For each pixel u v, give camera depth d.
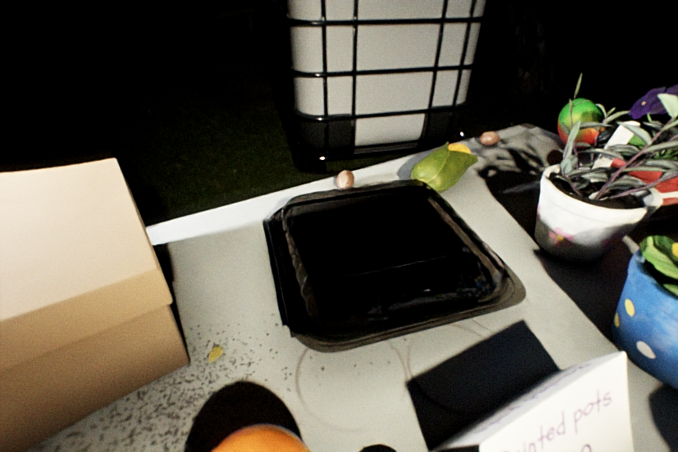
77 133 2.364
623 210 0.376
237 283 0.399
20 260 0.257
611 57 4.368
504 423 0.218
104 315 0.246
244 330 0.350
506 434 0.213
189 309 0.369
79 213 0.301
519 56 2.932
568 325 0.364
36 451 0.277
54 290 0.235
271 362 0.323
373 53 1.735
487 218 0.509
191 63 3.875
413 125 2.016
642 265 0.309
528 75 2.986
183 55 4.141
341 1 1.575
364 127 1.941
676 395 0.318
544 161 0.655
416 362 0.327
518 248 0.458
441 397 0.301
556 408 0.231
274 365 0.321
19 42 3.262
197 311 0.367
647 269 0.326
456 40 1.808
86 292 0.234
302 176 2.006
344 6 1.589
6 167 1.976
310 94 1.785
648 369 0.325
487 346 0.342
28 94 2.823
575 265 0.435
